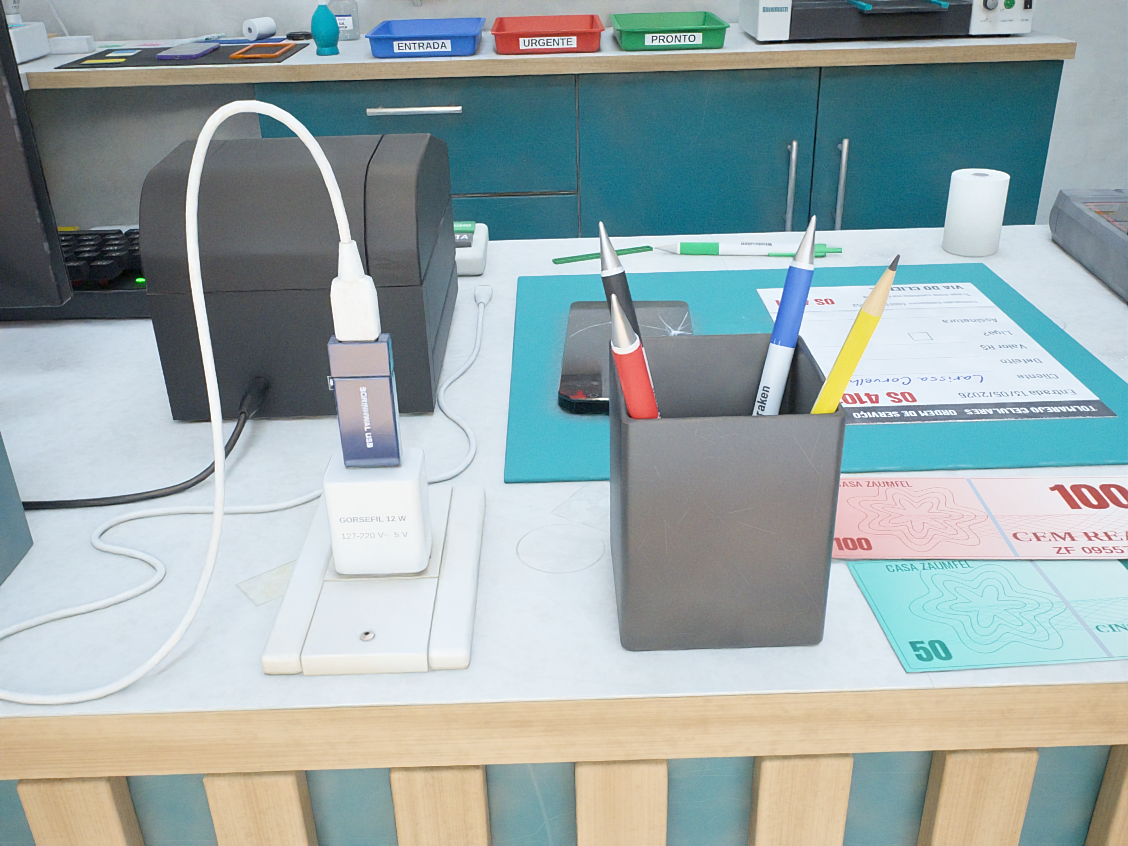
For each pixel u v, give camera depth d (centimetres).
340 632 38.7
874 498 47.8
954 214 78.5
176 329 54.2
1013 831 42.3
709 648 38.7
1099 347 63.0
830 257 79.7
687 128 193.1
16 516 44.8
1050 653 38.0
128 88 227.5
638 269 78.3
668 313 66.6
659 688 36.9
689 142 194.2
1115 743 37.9
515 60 184.3
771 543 36.6
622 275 39.4
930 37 194.7
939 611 40.3
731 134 193.7
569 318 66.2
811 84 190.0
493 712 36.7
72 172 235.3
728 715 37.0
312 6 221.7
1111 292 71.4
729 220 200.9
